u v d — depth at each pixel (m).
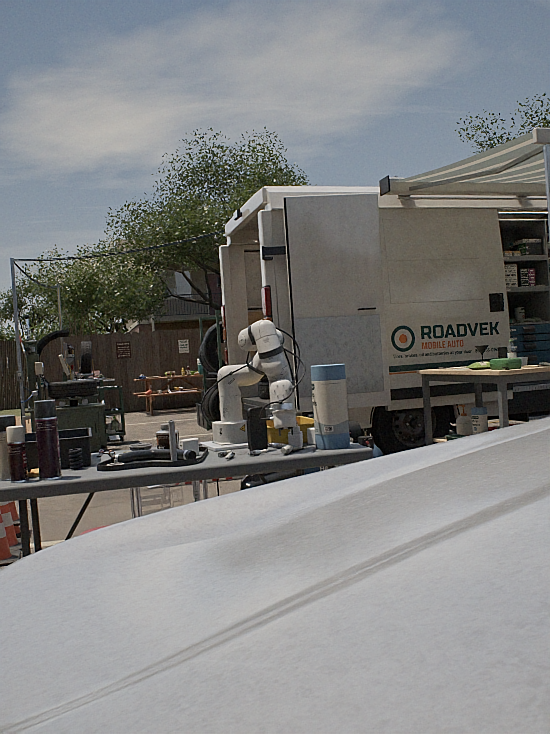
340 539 0.631
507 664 0.334
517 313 6.968
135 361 15.386
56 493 1.991
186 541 0.794
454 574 0.453
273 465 2.163
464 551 0.487
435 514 0.623
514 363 4.707
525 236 6.933
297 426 2.390
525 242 6.623
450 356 6.177
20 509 2.063
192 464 2.141
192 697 0.396
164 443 2.439
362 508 0.725
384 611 0.429
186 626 0.531
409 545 0.550
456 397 6.210
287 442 2.472
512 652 0.343
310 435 2.422
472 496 0.648
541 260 6.653
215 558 0.701
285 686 0.376
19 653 0.545
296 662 0.398
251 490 0.894
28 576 0.719
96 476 2.036
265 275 5.799
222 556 0.701
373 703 0.335
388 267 6.034
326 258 5.724
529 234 6.869
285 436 2.468
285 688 0.373
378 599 0.449
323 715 0.338
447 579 0.449
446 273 6.181
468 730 0.295
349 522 0.682
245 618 0.506
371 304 5.774
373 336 5.773
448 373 5.248
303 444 2.449
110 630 0.560
